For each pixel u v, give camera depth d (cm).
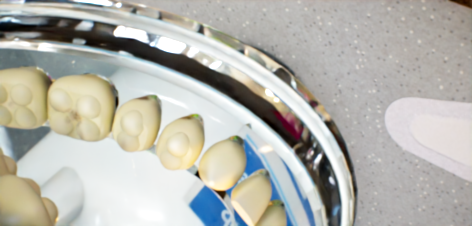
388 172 44.2
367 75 40.2
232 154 11.5
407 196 44.7
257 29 42.5
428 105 39.2
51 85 11.7
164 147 11.4
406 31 37.0
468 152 39.5
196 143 11.4
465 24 34.9
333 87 42.2
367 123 42.6
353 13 38.0
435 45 36.6
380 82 40.0
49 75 12.2
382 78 39.8
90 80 11.6
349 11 38.1
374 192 46.1
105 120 11.6
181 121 11.6
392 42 37.9
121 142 11.5
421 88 38.8
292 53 42.2
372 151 43.8
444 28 35.7
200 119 11.8
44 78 12.0
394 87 39.7
